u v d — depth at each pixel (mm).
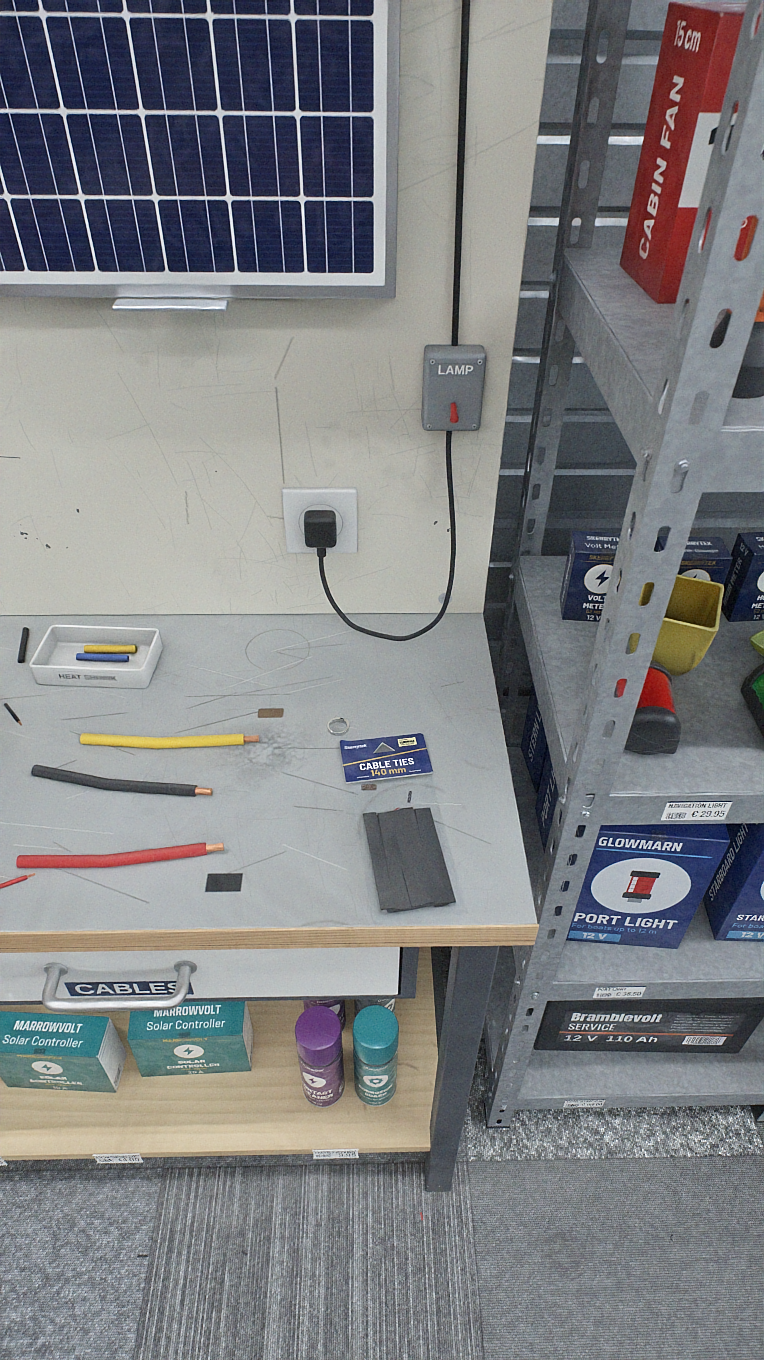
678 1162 1361
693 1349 1182
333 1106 1249
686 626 861
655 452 562
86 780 822
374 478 911
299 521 935
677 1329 1199
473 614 1043
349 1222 1293
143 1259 1254
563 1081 1338
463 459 898
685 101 650
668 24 672
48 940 717
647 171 728
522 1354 1176
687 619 947
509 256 760
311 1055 1125
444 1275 1243
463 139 689
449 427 840
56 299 776
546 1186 1333
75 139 652
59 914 722
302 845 779
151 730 888
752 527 1330
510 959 1495
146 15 602
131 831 789
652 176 718
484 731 892
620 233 1031
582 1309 1215
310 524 910
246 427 867
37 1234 1276
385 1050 1123
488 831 794
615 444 1226
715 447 552
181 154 661
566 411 1194
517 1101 1327
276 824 797
